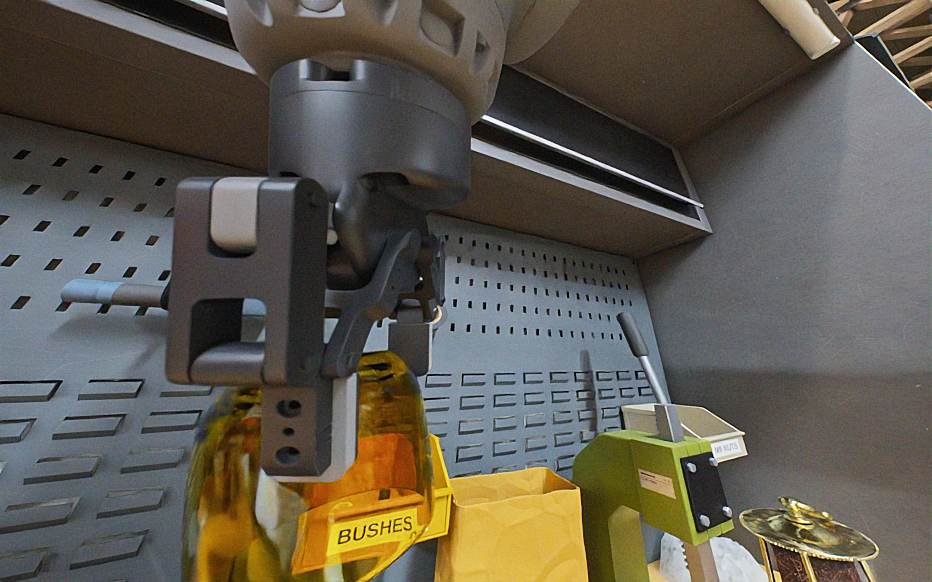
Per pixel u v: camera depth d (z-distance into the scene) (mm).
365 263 101
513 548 282
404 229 115
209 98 321
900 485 375
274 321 62
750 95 633
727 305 592
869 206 462
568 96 611
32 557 229
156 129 362
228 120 350
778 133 595
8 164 319
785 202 555
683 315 660
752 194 606
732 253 609
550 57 555
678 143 769
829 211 500
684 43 532
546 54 549
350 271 103
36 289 291
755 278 564
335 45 98
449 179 114
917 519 360
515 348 512
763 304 543
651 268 760
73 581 236
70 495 252
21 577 226
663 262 735
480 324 500
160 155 389
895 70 631
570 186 479
